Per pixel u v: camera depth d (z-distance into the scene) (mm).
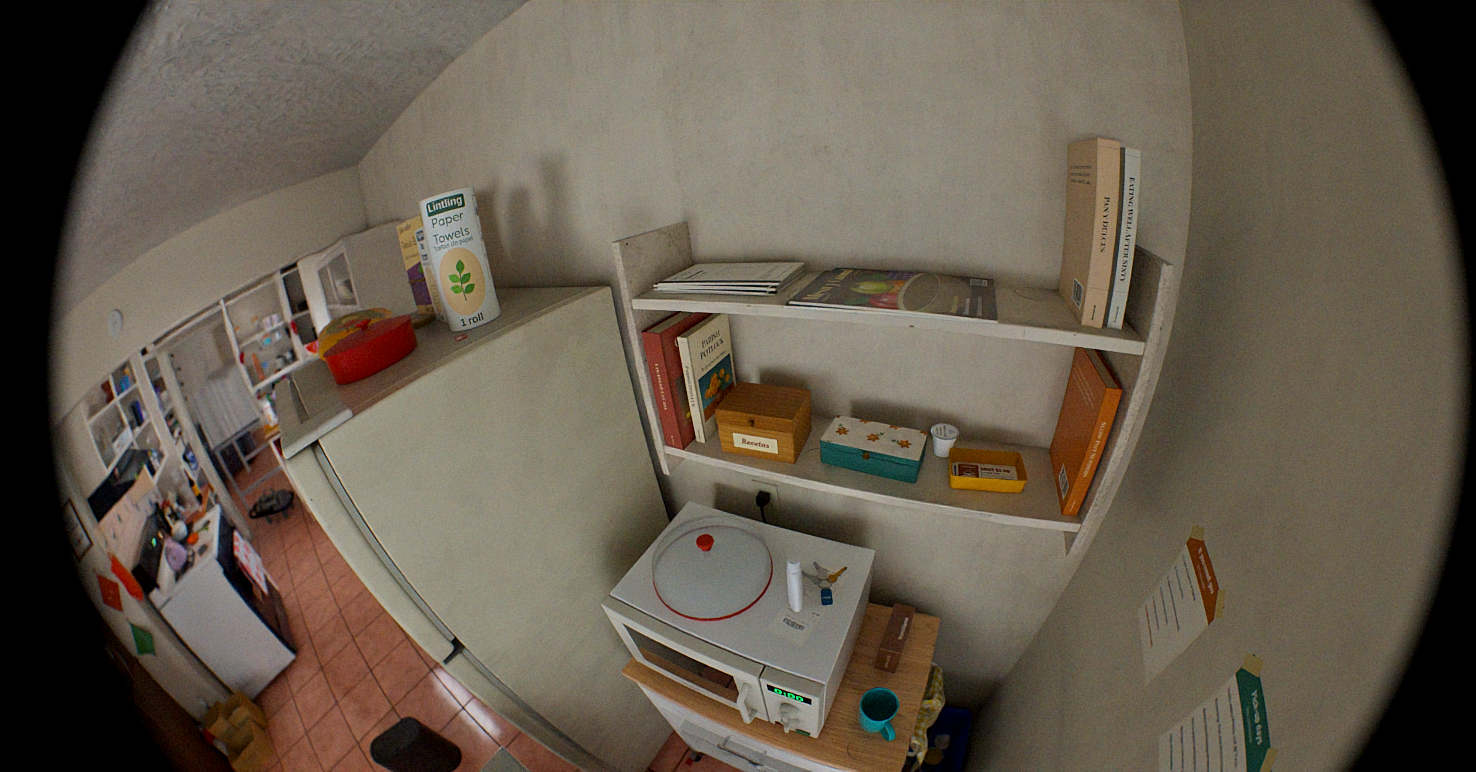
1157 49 321
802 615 720
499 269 1165
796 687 588
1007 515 559
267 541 1910
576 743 853
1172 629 315
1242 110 215
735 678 652
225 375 1986
